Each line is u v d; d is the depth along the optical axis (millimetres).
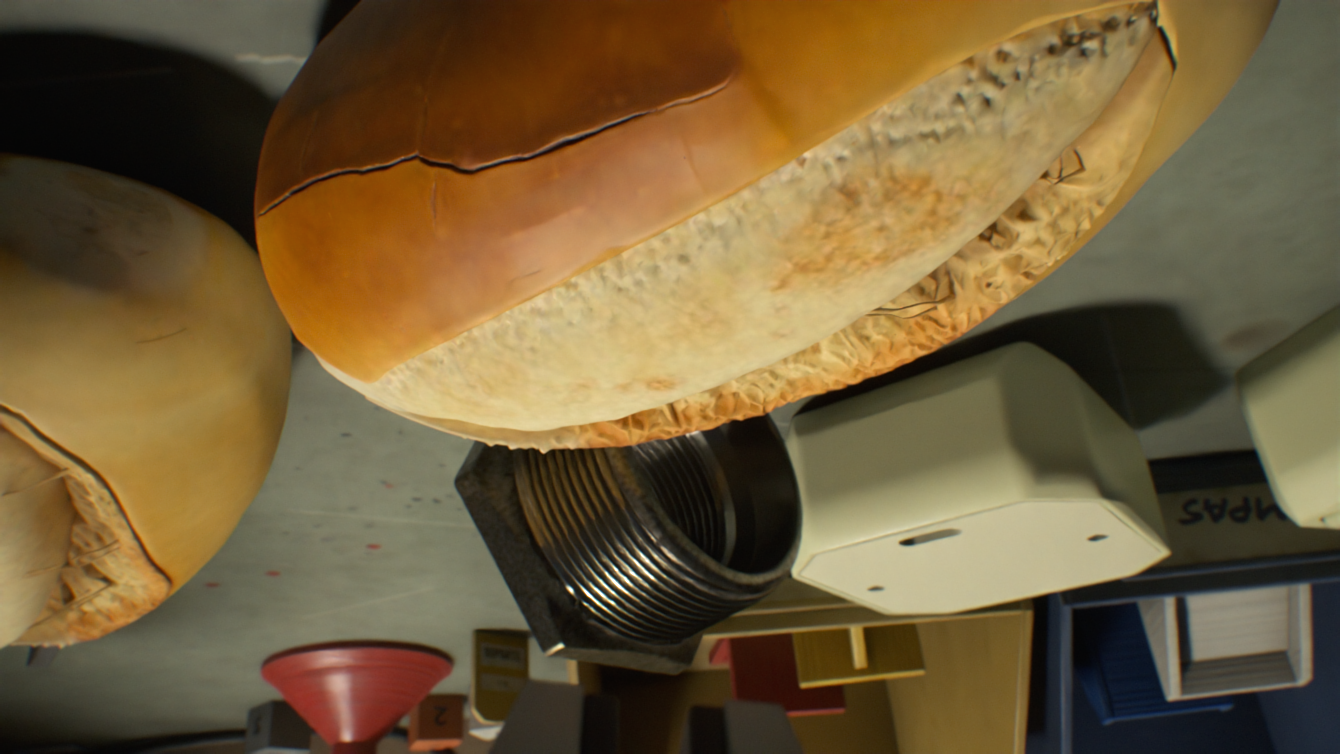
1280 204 204
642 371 123
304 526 303
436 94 112
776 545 220
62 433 147
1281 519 299
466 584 357
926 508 228
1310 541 295
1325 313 243
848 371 140
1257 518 299
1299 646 339
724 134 102
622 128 104
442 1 114
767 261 109
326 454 264
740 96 100
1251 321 243
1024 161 103
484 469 203
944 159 102
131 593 196
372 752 412
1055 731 313
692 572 191
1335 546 294
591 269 115
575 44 104
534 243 113
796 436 256
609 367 123
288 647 402
